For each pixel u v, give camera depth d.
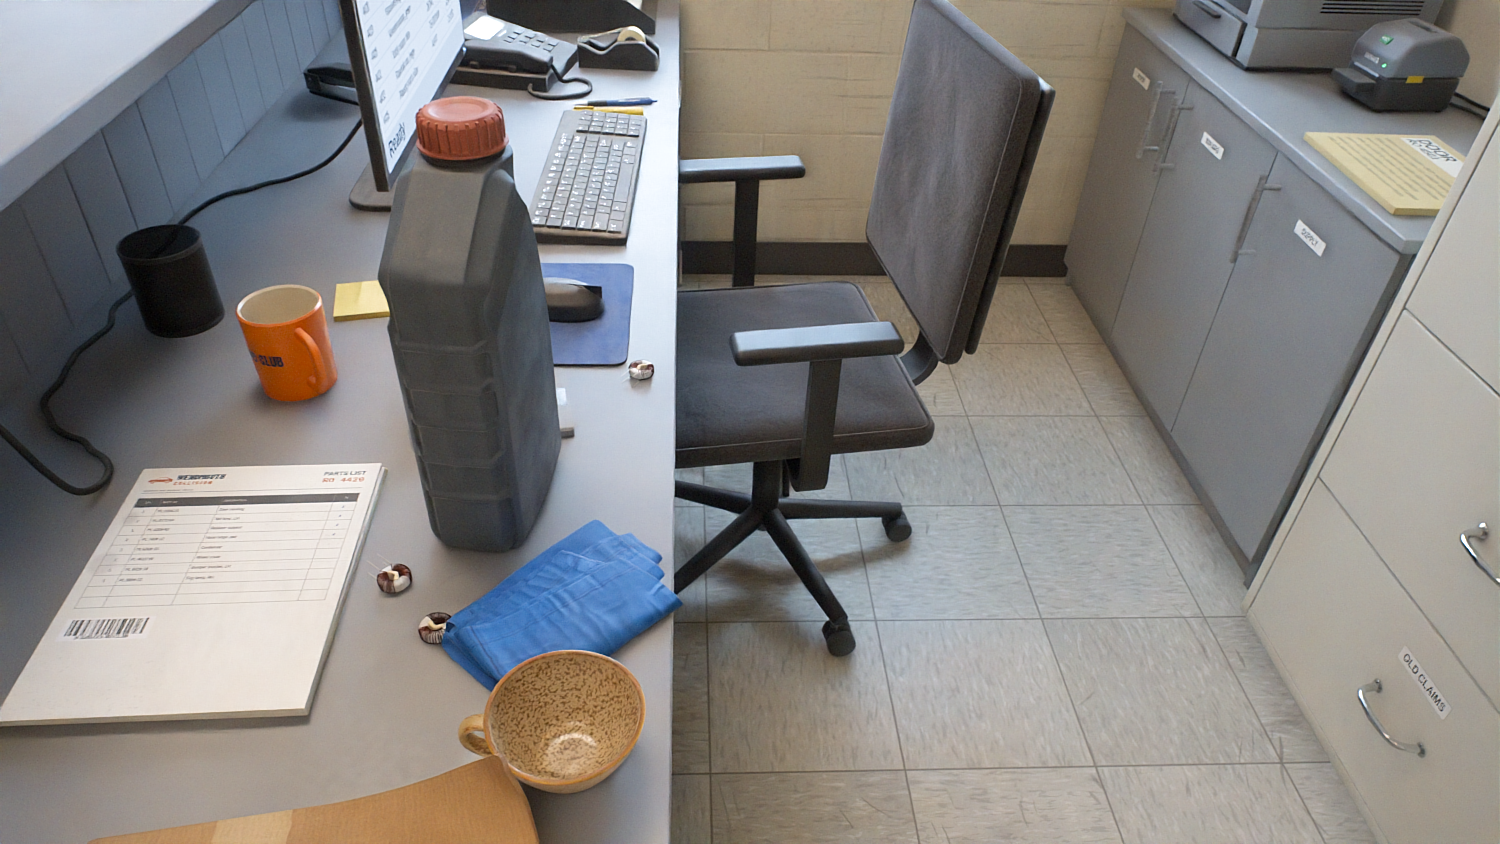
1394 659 1.459
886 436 1.508
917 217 1.538
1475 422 1.309
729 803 1.512
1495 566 1.277
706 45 2.407
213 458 0.972
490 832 0.652
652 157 1.577
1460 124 1.815
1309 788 1.565
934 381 2.410
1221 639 1.799
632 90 1.811
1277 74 2.005
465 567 0.869
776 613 1.813
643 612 0.816
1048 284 2.803
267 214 1.380
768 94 2.487
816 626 1.792
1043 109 1.263
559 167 1.473
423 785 0.681
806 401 1.384
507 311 0.768
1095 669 1.736
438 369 0.756
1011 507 2.061
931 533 1.992
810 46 2.419
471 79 1.791
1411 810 1.425
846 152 2.588
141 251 1.134
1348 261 1.578
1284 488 1.746
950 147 1.429
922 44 1.515
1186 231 2.087
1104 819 1.511
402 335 0.743
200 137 1.448
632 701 0.710
